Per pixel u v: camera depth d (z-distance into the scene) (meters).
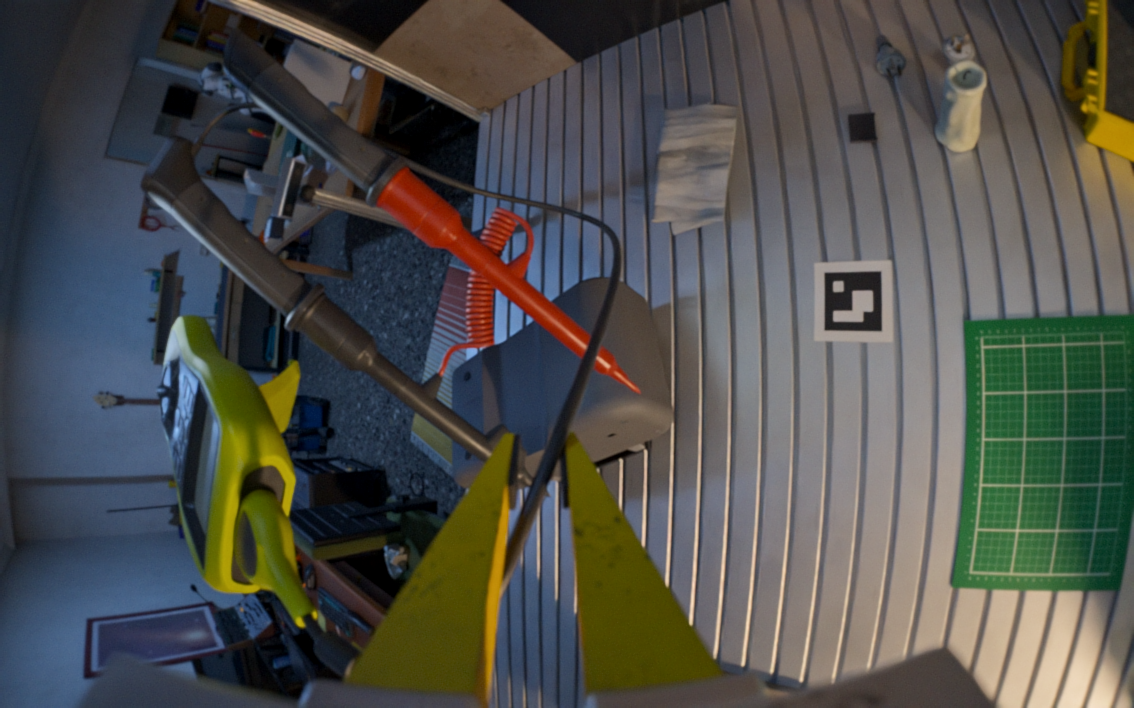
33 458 2.144
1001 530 0.355
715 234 0.597
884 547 0.440
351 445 3.004
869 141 0.462
